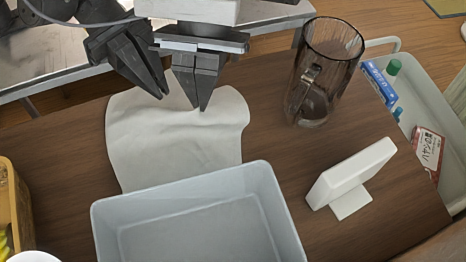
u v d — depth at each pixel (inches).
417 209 17.31
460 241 13.60
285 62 22.34
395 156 18.98
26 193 16.59
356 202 17.39
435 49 72.90
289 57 22.58
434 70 69.28
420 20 78.19
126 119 18.34
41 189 17.55
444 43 74.33
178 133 18.96
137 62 16.73
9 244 14.47
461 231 13.85
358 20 76.24
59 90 64.12
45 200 17.24
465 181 27.53
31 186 17.61
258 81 21.47
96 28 16.45
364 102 20.88
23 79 22.01
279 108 20.47
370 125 20.02
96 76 65.88
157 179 17.55
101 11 16.29
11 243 14.48
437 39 74.87
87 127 19.59
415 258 13.31
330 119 20.16
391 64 27.52
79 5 16.39
